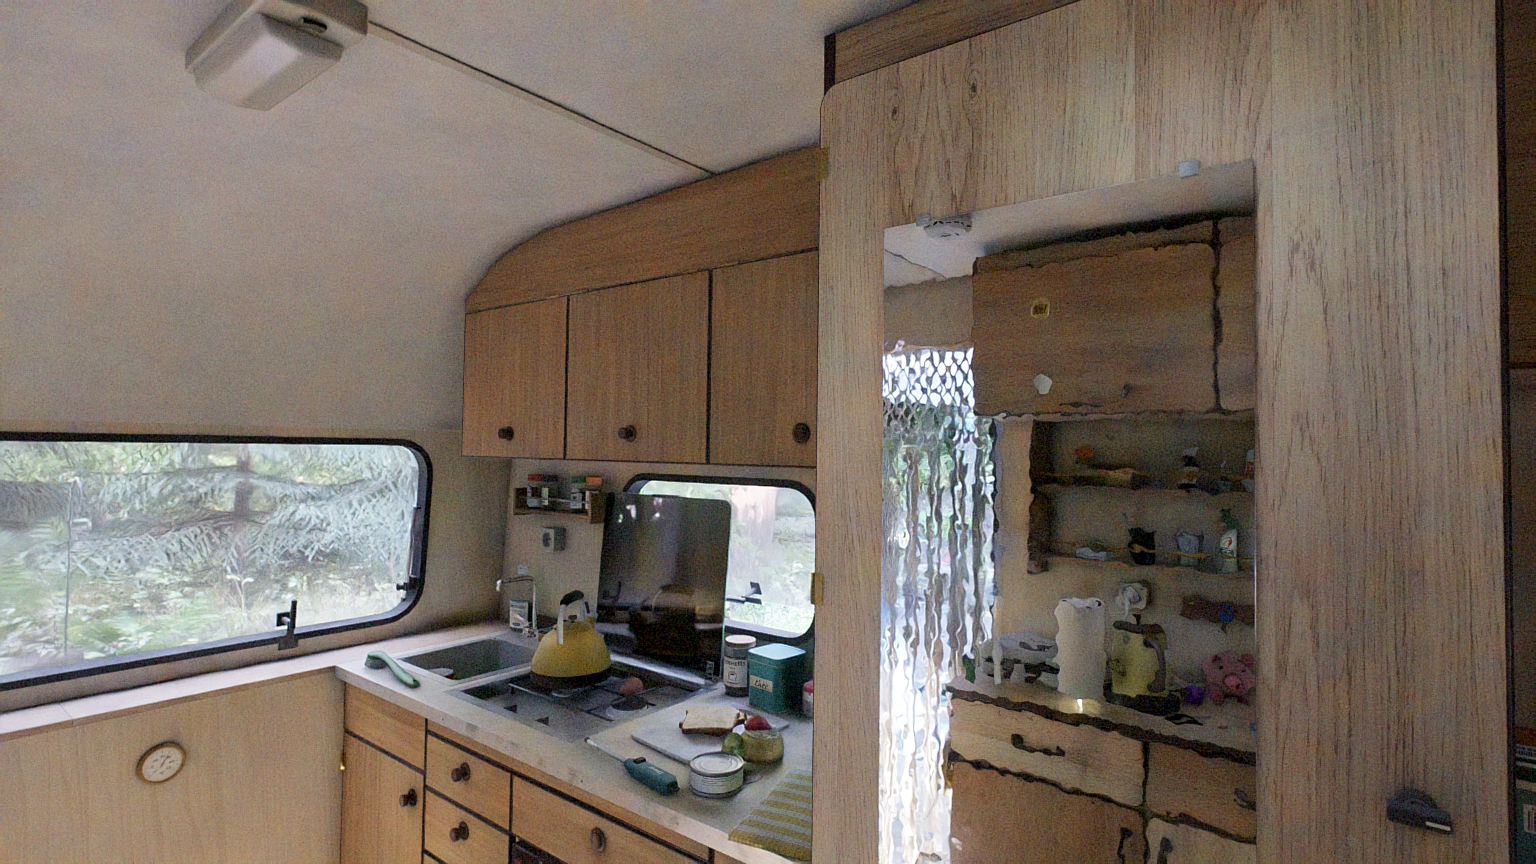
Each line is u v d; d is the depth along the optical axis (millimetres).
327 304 1801
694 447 1463
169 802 1564
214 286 1620
